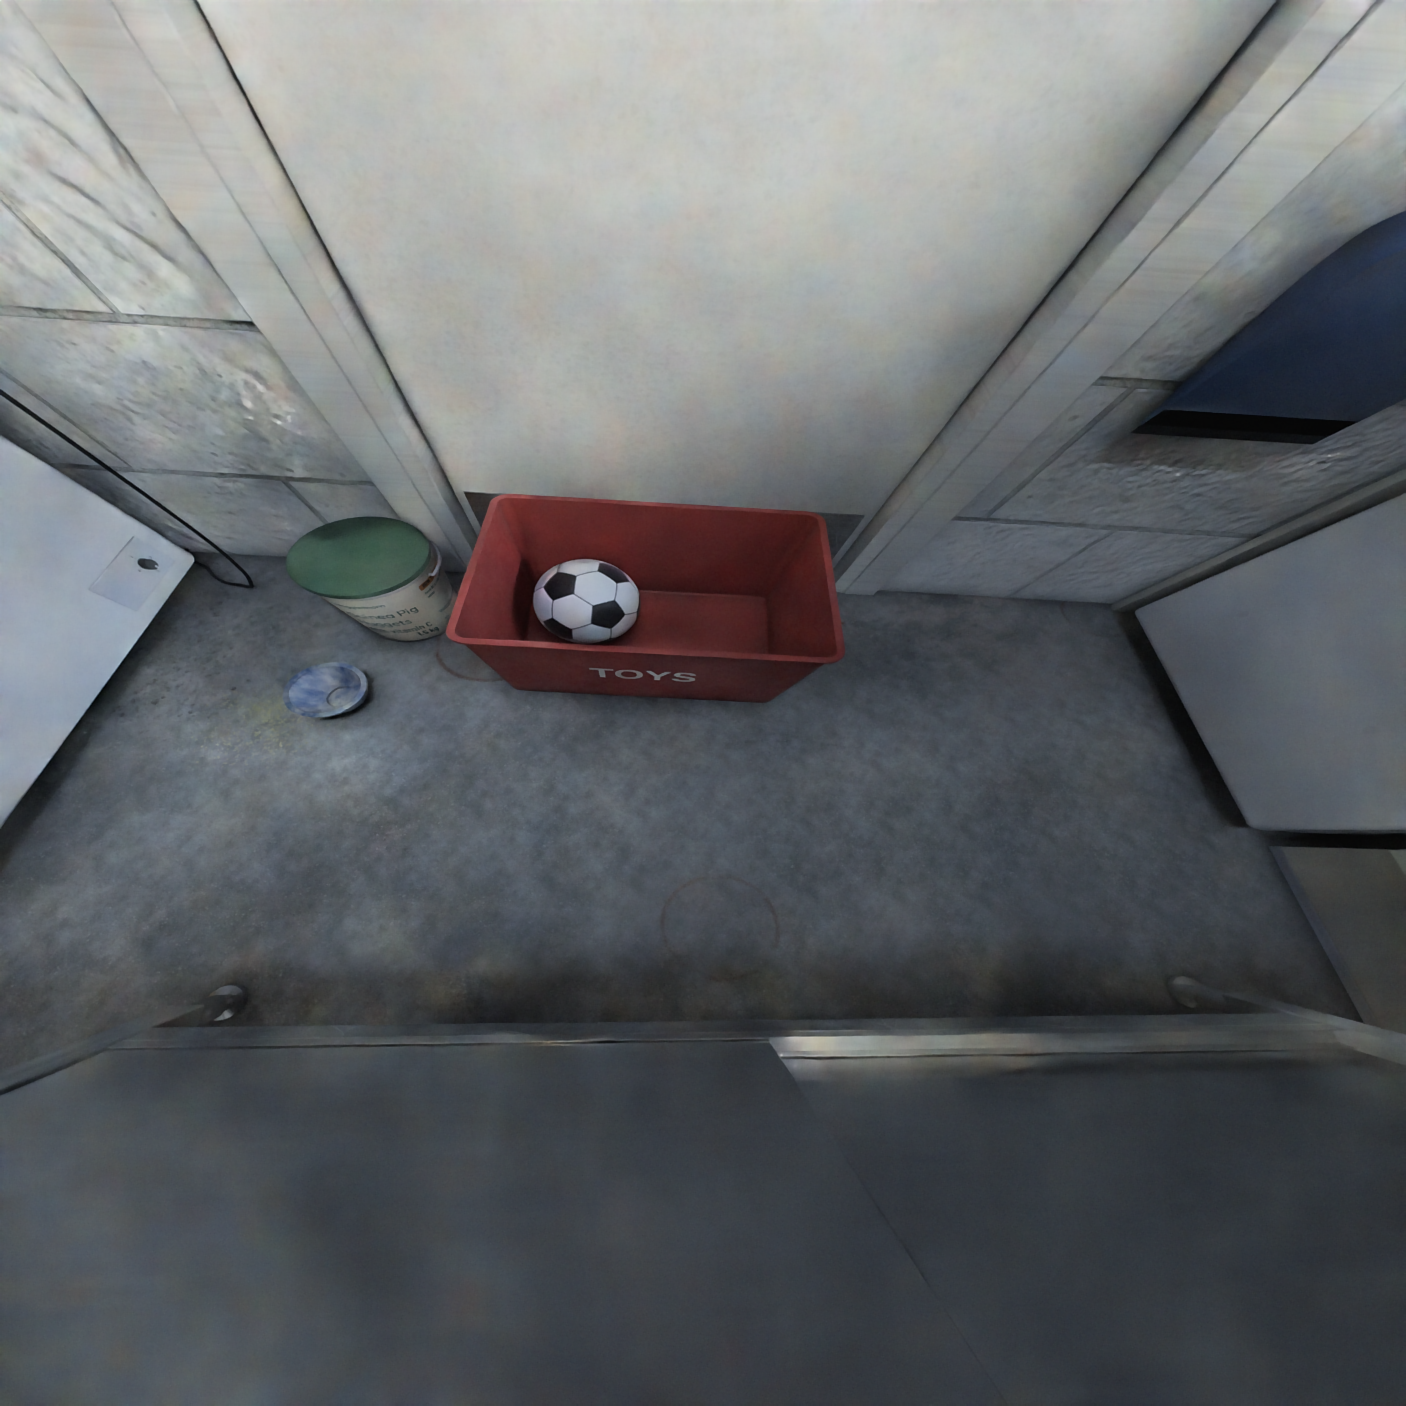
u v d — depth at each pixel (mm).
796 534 701
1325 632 603
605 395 542
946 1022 465
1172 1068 408
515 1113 318
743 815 684
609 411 563
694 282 426
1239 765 677
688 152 345
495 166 357
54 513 622
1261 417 482
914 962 602
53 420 588
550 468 657
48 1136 293
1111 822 701
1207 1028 453
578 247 405
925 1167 288
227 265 402
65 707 652
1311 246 364
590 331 473
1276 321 395
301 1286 198
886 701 785
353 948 585
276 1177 259
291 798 670
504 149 348
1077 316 412
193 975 565
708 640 825
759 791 702
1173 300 394
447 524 744
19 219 387
